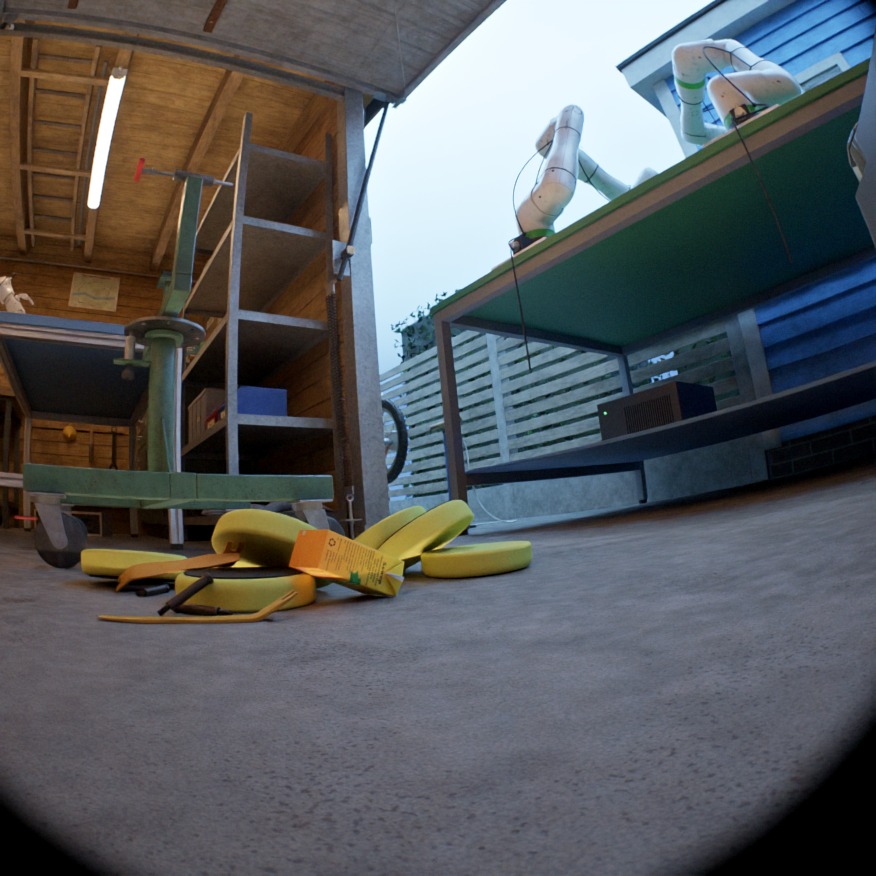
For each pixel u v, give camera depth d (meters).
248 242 2.171
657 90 2.627
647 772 0.101
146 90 2.406
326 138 2.316
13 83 1.863
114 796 0.094
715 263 1.731
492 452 3.680
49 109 2.312
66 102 2.307
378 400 1.871
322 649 0.304
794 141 0.997
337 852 0.083
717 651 0.184
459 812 0.101
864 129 0.439
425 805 0.106
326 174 2.256
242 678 0.235
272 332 2.110
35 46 1.720
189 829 0.086
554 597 0.413
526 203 1.749
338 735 0.162
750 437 2.133
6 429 2.654
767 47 1.955
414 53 2.069
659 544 0.648
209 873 0.067
